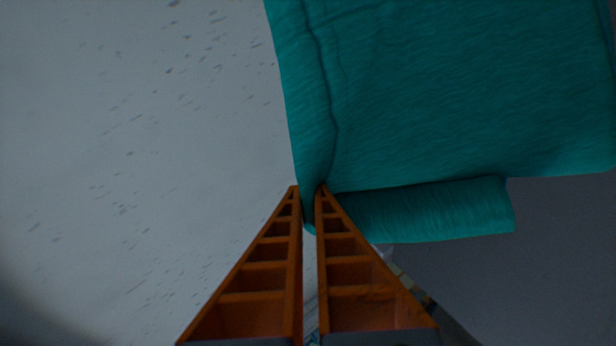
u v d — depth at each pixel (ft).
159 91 1.224
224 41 1.259
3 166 1.056
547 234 1.818
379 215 0.534
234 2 1.212
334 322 0.325
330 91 0.454
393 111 0.492
